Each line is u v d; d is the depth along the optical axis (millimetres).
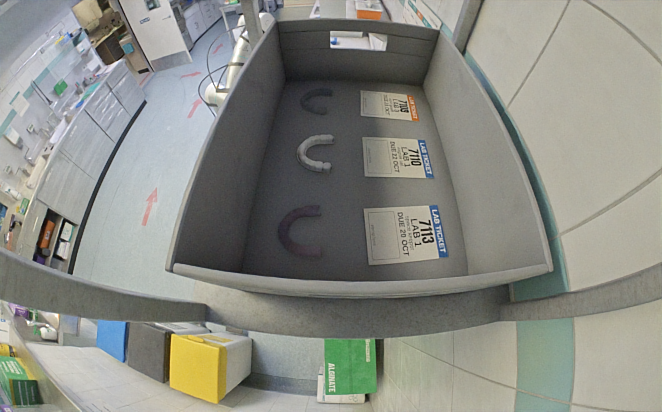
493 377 222
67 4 883
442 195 303
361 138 350
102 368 589
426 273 251
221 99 901
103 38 3179
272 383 1235
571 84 146
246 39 815
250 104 260
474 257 239
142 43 2612
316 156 331
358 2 927
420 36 326
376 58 376
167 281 1551
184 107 2615
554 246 180
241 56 845
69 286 65
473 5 276
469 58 355
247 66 235
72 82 1500
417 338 562
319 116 372
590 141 133
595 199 129
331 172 318
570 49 133
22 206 837
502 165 196
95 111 1719
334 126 361
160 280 1547
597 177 126
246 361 1198
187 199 149
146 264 1601
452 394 312
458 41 348
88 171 1726
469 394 260
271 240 270
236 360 1051
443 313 234
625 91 80
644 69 52
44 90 1070
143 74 3274
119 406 388
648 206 67
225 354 925
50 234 1197
